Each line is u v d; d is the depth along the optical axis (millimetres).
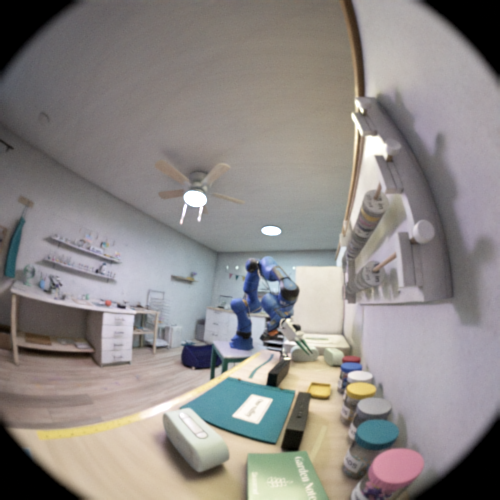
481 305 62
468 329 74
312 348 716
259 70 713
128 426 158
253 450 169
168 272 3358
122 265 2413
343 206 2085
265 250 4414
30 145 798
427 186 165
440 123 93
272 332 794
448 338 106
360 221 378
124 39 354
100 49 343
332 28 347
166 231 3347
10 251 712
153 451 121
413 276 151
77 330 1536
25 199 922
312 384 441
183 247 3800
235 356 983
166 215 2894
